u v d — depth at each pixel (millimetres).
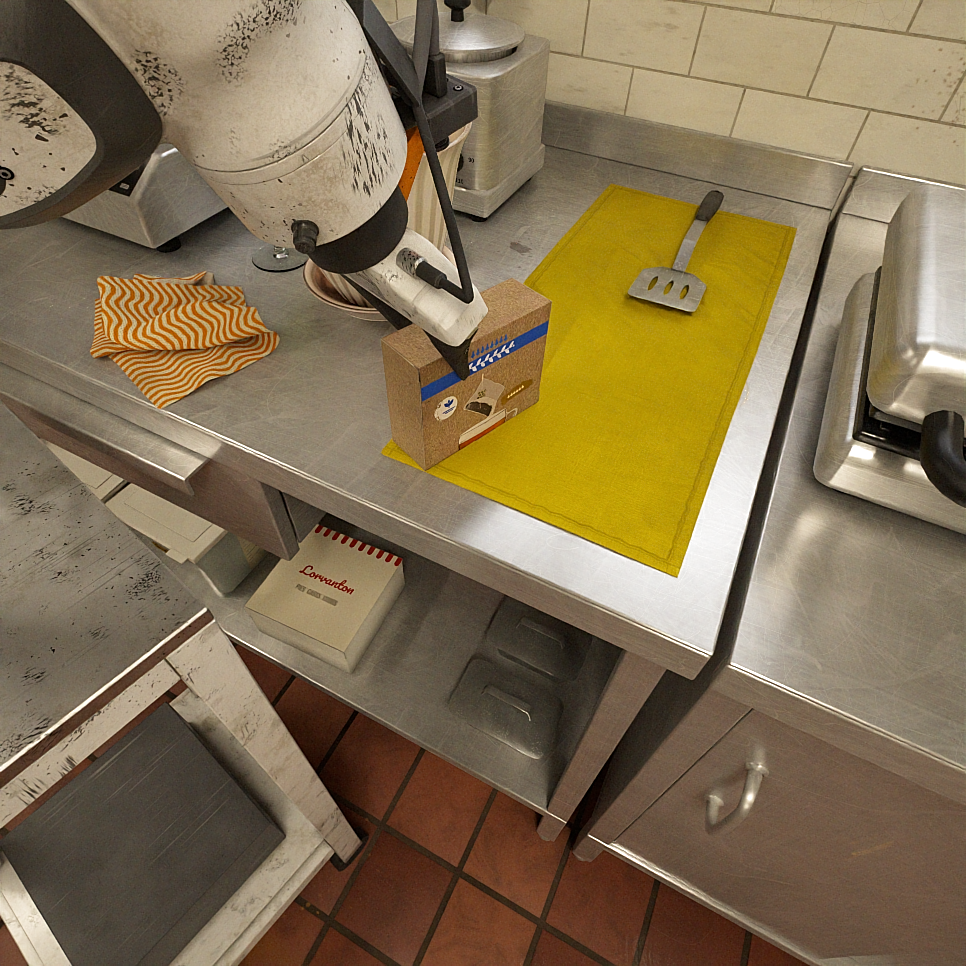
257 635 1138
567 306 652
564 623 1101
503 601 1201
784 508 478
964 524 438
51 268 671
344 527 1307
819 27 717
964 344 376
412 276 305
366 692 1074
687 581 432
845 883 630
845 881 626
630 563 440
